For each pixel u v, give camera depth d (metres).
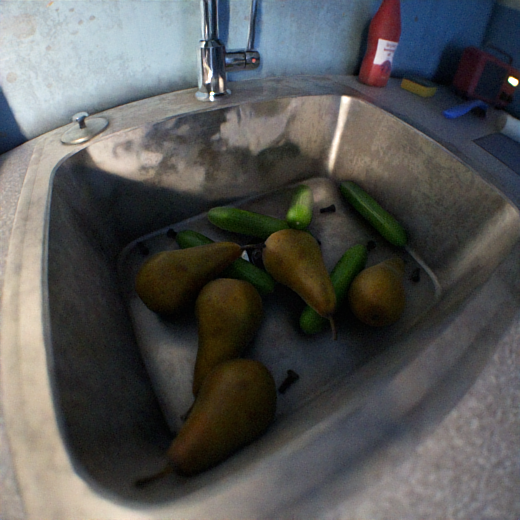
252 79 0.402
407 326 0.323
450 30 0.474
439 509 0.081
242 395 0.192
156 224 0.392
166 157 0.324
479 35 0.519
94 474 0.092
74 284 0.191
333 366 0.292
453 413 0.109
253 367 0.216
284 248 0.305
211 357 0.253
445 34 0.482
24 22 0.171
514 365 0.123
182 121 0.299
